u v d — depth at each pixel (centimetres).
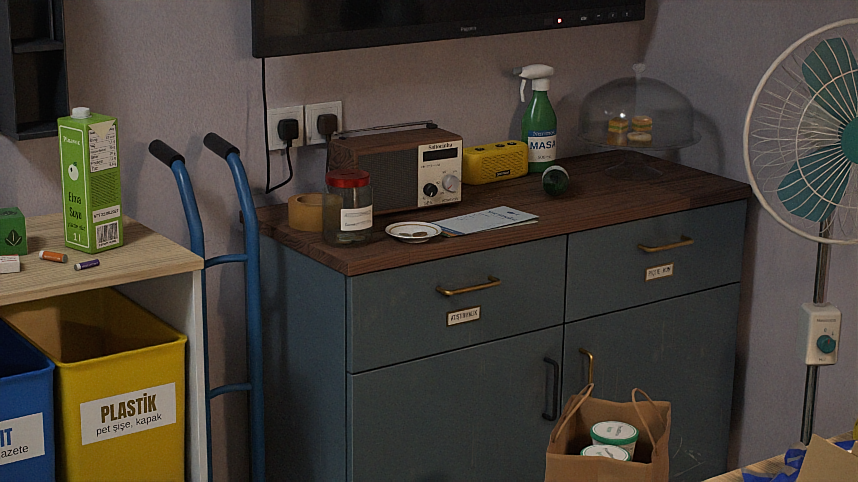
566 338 300.5
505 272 286.9
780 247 322.7
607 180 322.8
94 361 244.8
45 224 267.4
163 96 283.1
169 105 284.2
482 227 285.8
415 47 313.3
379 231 283.9
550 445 234.5
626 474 226.2
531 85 333.8
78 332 280.4
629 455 233.0
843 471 173.7
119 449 252.5
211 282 299.0
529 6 318.0
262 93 295.1
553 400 297.8
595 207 301.8
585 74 342.1
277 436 299.8
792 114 314.1
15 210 251.7
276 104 297.6
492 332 288.7
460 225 286.9
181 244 293.0
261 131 297.1
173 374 254.6
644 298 310.5
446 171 296.6
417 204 295.1
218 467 310.8
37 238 259.1
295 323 286.1
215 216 295.8
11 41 255.1
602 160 340.1
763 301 329.3
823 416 320.1
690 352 322.7
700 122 336.6
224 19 286.4
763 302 329.3
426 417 284.4
